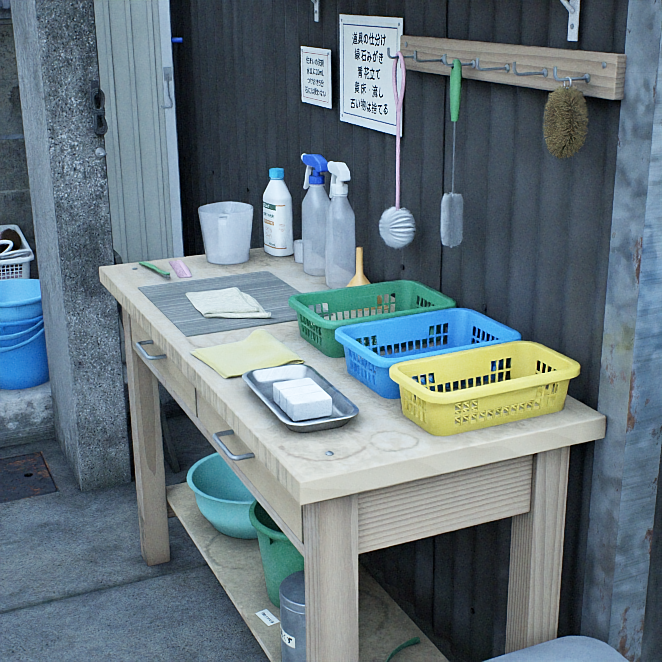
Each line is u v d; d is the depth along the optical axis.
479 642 2.044
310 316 1.803
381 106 2.072
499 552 1.914
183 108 3.354
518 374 1.661
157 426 2.476
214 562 2.251
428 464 1.438
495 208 1.770
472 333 1.807
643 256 1.434
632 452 1.533
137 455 2.494
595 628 1.658
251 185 2.874
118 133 3.255
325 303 2.105
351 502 1.440
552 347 1.690
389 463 1.411
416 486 1.491
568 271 1.601
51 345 3.102
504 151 1.731
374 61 2.072
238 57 2.830
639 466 1.548
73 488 2.978
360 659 1.924
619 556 1.586
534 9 1.597
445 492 1.516
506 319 1.806
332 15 2.258
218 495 2.478
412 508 1.500
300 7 2.396
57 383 3.100
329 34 2.276
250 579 2.185
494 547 1.956
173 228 3.345
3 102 3.780
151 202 3.325
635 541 1.591
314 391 1.566
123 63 3.187
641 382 1.500
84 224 2.739
